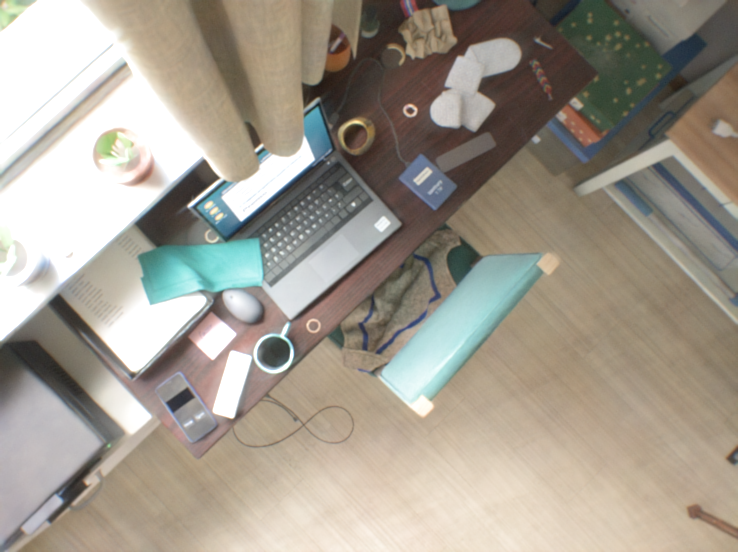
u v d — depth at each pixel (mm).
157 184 1319
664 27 1809
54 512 1436
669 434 2261
